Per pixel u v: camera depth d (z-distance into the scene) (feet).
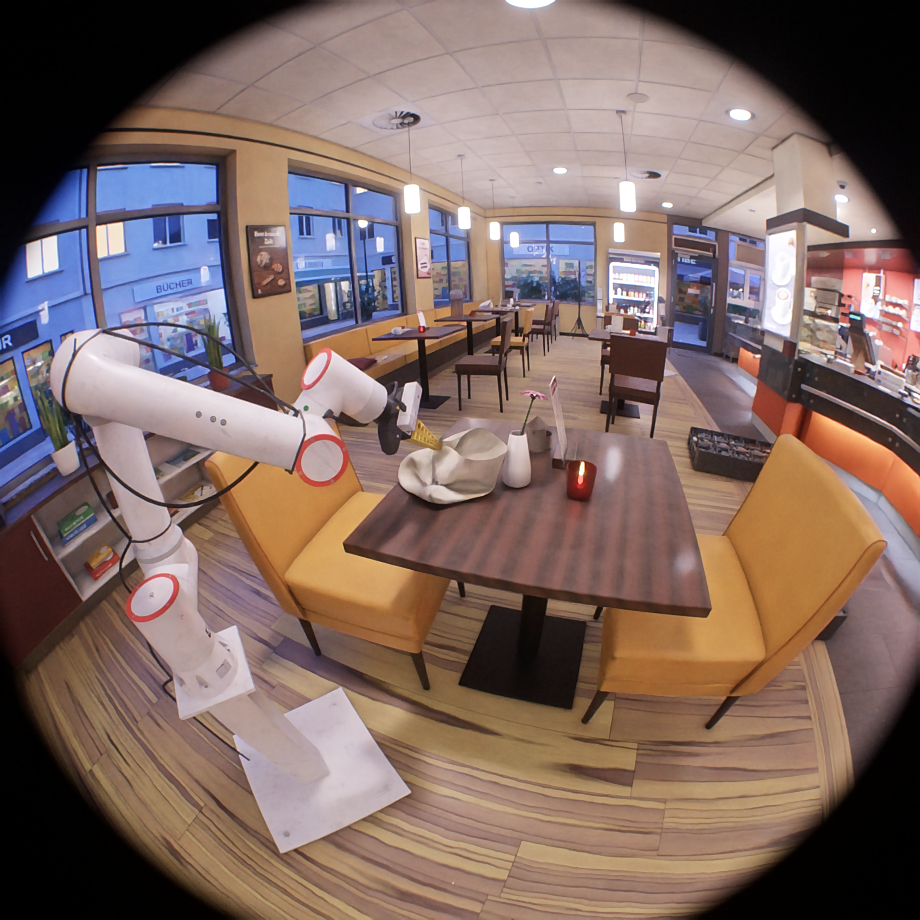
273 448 1.488
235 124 5.178
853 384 5.501
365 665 4.017
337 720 3.290
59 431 3.617
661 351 7.364
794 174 4.835
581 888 1.608
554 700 3.469
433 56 4.358
